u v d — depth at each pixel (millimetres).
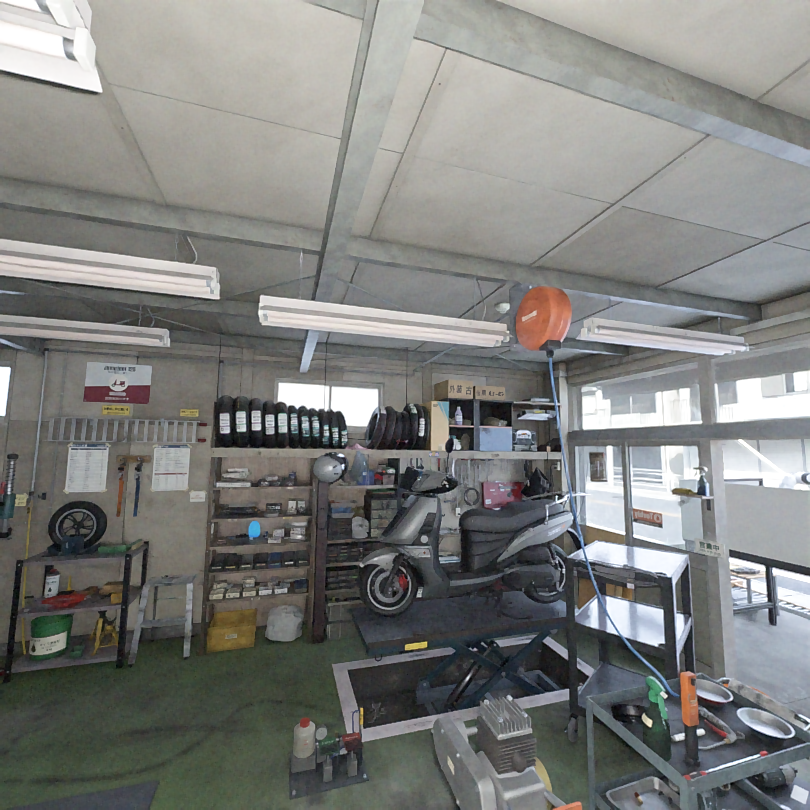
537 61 928
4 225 1845
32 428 3390
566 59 935
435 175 1468
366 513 3919
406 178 1486
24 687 2792
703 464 3045
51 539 3203
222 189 1564
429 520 2899
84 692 2745
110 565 3461
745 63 1028
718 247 1957
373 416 4131
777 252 1998
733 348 2560
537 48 912
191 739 2321
